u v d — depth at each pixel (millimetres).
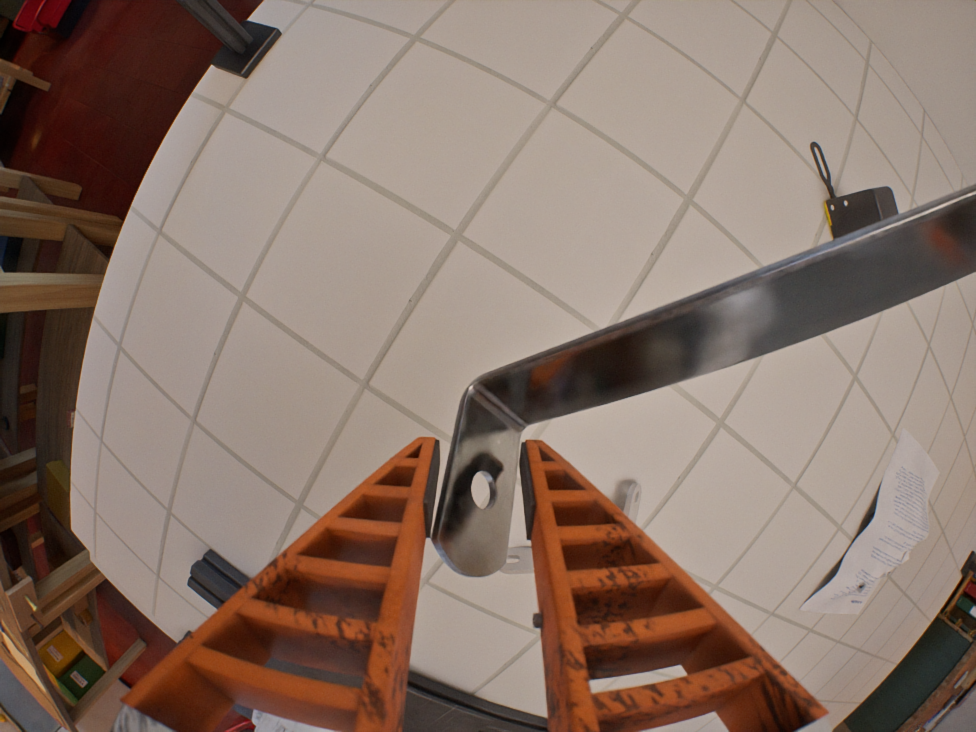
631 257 286
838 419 302
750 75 255
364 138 276
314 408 308
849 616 348
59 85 868
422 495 78
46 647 1153
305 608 61
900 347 288
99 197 980
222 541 333
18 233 496
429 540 324
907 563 336
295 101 270
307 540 62
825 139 260
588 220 283
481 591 331
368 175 281
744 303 66
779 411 302
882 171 259
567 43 259
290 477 318
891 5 154
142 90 913
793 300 63
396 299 295
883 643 369
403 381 304
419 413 307
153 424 316
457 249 288
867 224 222
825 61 242
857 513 319
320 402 308
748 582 330
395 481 89
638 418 305
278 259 291
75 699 1042
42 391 748
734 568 327
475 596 333
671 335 77
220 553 336
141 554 345
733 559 325
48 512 838
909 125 242
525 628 338
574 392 99
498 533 93
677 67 259
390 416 308
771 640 348
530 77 266
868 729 527
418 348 300
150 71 900
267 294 295
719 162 271
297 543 61
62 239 672
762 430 305
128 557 348
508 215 284
